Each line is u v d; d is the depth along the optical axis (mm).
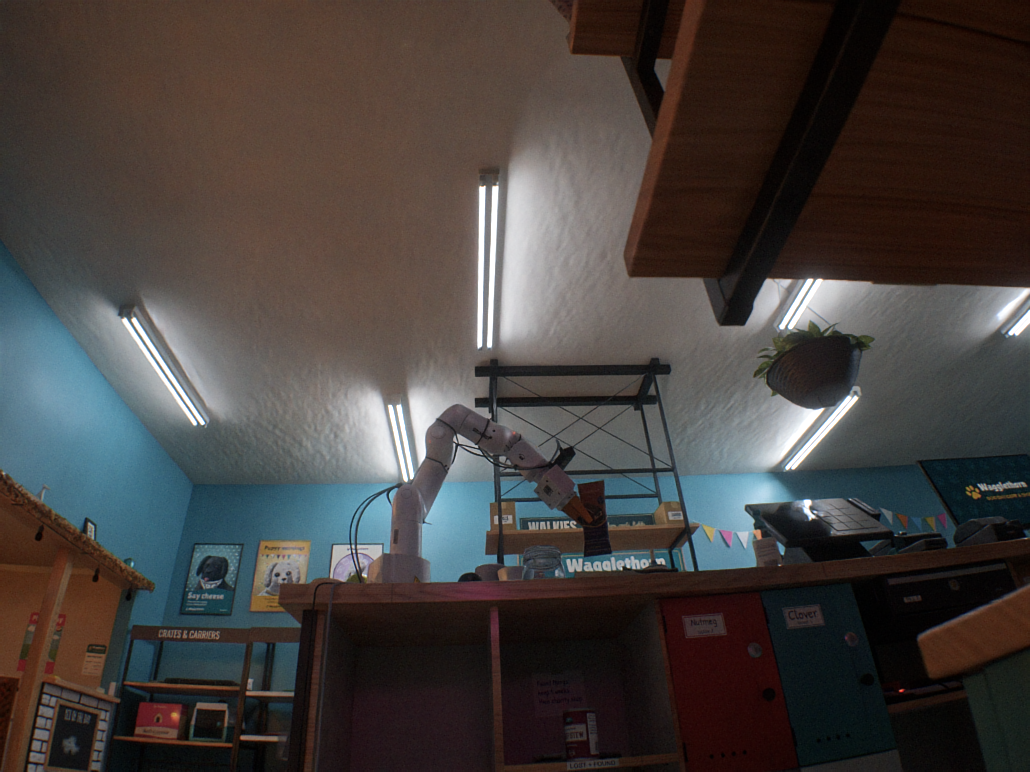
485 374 4746
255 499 6199
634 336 4533
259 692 4521
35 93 2669
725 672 1268
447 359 4664
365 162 3194
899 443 6267
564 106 2978
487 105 2957
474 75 2822
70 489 4134
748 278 445
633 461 6229
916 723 1584
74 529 3919
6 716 3363
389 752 1530
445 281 3972
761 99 351
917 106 352
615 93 2925
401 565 1372
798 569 1372
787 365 2120
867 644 1304
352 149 3123
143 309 4025
